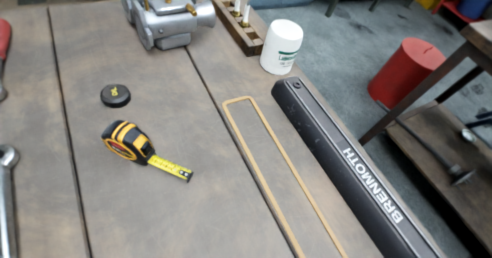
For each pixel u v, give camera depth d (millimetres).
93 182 336
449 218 1421
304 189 397
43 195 314
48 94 396
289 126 467
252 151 419
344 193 399
